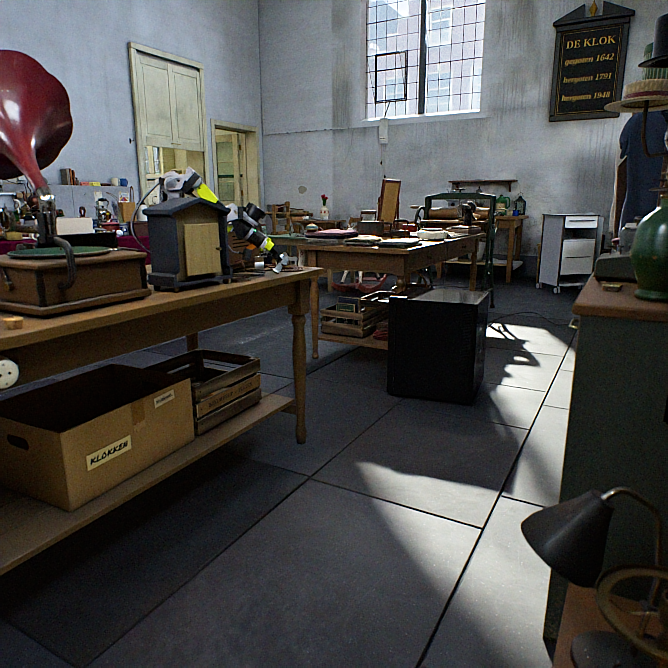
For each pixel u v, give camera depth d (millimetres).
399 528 1694
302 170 8582
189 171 1749
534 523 920
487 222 4715
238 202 9074
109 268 1375
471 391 2660
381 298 4346
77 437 1442
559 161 6707
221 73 7800
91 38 5939
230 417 2079
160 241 1580
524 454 2182
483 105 7013
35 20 5377
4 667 1184
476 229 4317
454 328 2622
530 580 1455
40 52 5462
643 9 5949
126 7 6281
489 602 1376
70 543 1623
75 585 1443
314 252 3328
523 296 5787
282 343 3912
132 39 6407
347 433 2392
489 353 3632
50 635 1275
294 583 1450
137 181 6721
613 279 1376
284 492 1907
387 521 1731
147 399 1664
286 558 1553
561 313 4906
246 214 1806
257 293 1888
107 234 1756
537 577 1466
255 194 8900
